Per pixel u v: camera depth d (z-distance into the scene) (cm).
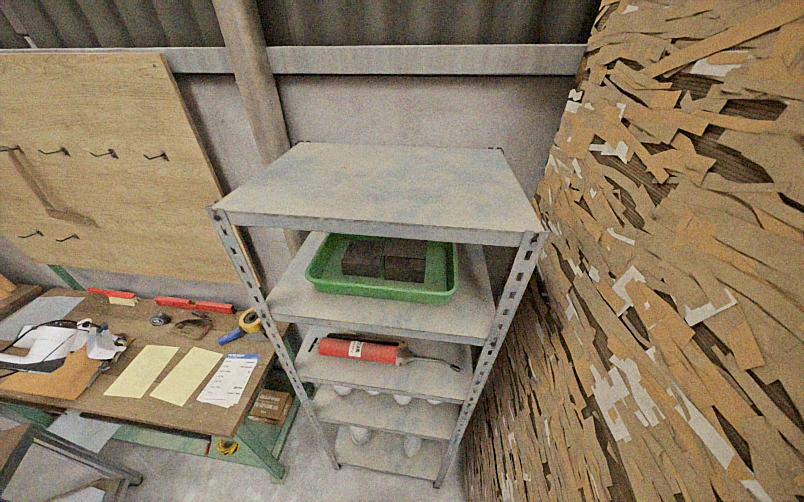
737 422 27.0
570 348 57.3
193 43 79.3
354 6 69.1
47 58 76.6
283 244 120.3
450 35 69.8
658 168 38.5
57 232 123.6
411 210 48.6
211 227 107.4
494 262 109.1
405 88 76.3
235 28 64.5
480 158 69.4
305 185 57.4
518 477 78.2
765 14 27.2
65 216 110.4
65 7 78.0
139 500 142.8
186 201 101.2
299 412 176.0
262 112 75.9
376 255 76.5
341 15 69.3
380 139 86.0
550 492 61.2
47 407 113.0
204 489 146.1
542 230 43.2
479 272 78.1
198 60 75.2
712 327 29.8
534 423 72.0
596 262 50.8
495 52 64.6
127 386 111.8
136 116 83.4
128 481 140.5
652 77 41.1
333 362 90.1
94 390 110.7
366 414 108.1
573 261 58.7
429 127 81.7
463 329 62.8
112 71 76.2
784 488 23.1
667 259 35.9
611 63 52.0
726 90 30.3
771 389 24.9
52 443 109.7
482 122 78.7
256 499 142.7
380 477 149.4
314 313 66.9
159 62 72.9
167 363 119.7
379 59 68.9
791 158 24.4
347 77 76.8
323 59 70.7
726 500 27.3
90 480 149.5
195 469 153.0
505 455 89.6
